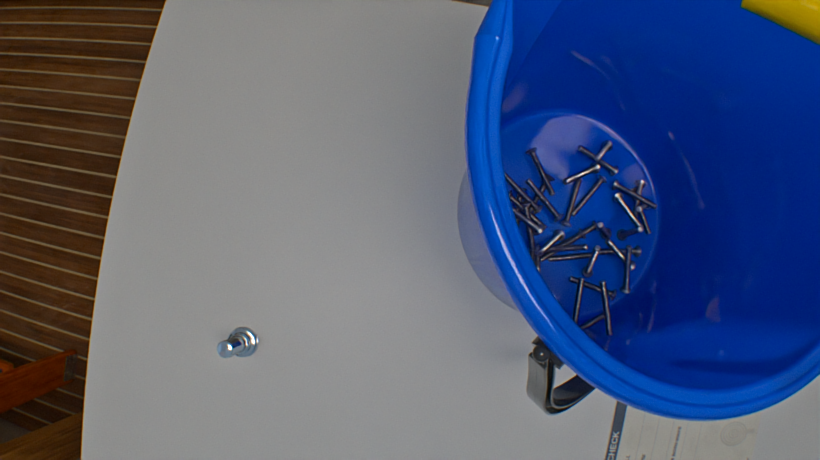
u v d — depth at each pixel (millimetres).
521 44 294
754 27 261
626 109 437
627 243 467
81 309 1175
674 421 453
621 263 465
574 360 202
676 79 357
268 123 488
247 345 445
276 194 480
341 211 478
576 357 202
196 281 471
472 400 458
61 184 1212
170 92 492
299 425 456
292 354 463
